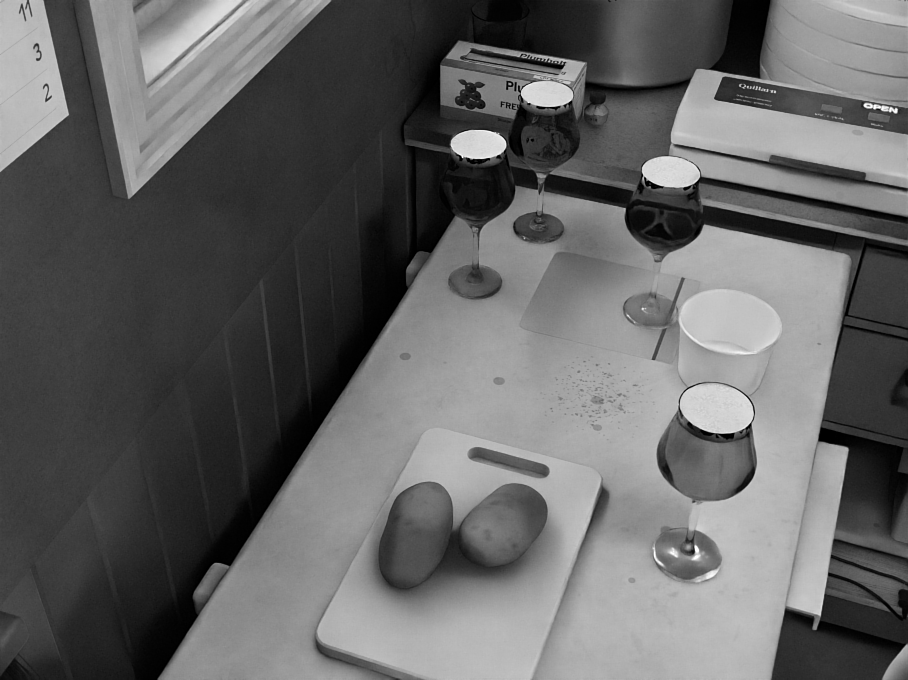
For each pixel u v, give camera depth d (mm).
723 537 1223
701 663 1110
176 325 1238
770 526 1235
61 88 965
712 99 1616
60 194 998
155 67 1105
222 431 1402
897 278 1640
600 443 1322
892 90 1645
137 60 1042
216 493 1426
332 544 1212
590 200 1737
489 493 1244
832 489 1299
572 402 1371
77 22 965
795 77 1718
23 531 1061
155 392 1229
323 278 1589
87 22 962
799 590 1197
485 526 1134
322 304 1606
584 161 1664
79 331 1072
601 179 1674
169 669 1102
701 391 1089
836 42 1641
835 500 1287
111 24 985
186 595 1413
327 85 1457
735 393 1088
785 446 1321
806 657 2123
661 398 1377
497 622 1123
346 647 1101
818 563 1223
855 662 2116
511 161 1707
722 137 1575
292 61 1352
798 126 1565
